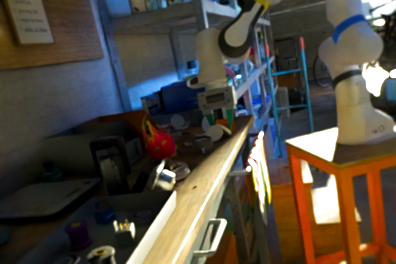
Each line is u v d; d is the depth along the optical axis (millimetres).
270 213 2434
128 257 552
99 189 910
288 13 7972
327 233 1792
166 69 2258
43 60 1173
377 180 1590
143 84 1909
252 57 3200
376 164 1168
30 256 568
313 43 7999
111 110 1566
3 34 1032
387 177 2637
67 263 562
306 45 8048
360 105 1270
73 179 1046
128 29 1790
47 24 1183
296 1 7865
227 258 1372
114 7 1713
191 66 2493
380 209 1622
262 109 3207
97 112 1462
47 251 602
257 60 3180
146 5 1559
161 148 1016
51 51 1216
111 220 691
